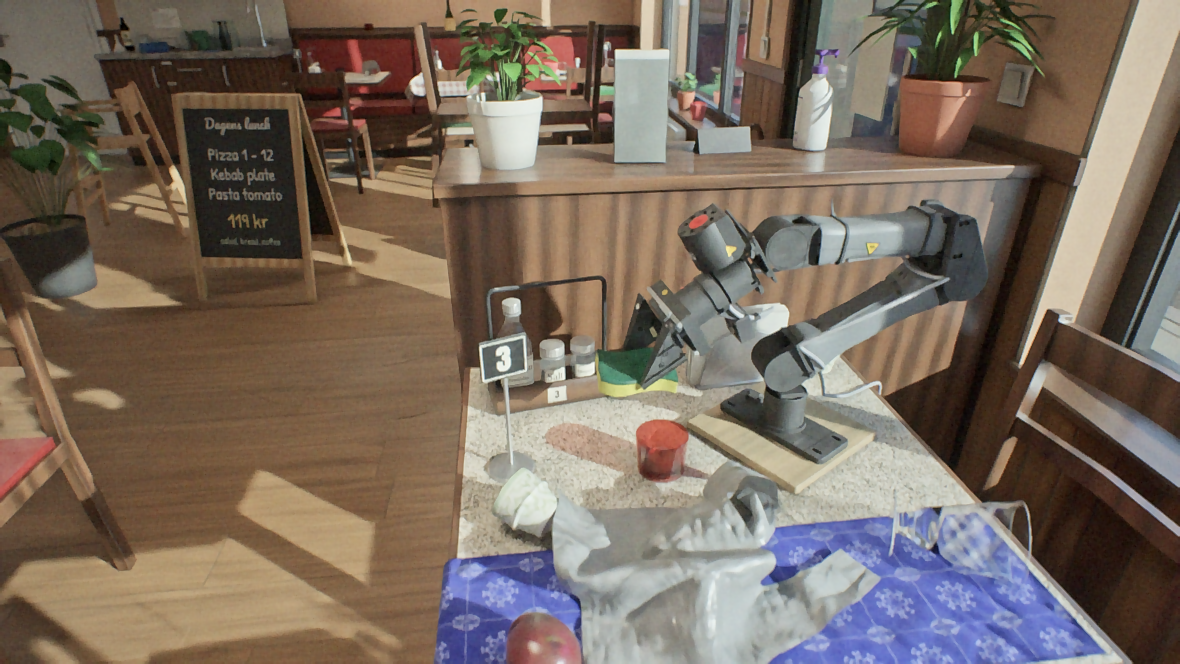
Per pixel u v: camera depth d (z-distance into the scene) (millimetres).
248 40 5783
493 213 1271
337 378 2583
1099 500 1296
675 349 872
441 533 1844
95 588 1679
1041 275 1416
